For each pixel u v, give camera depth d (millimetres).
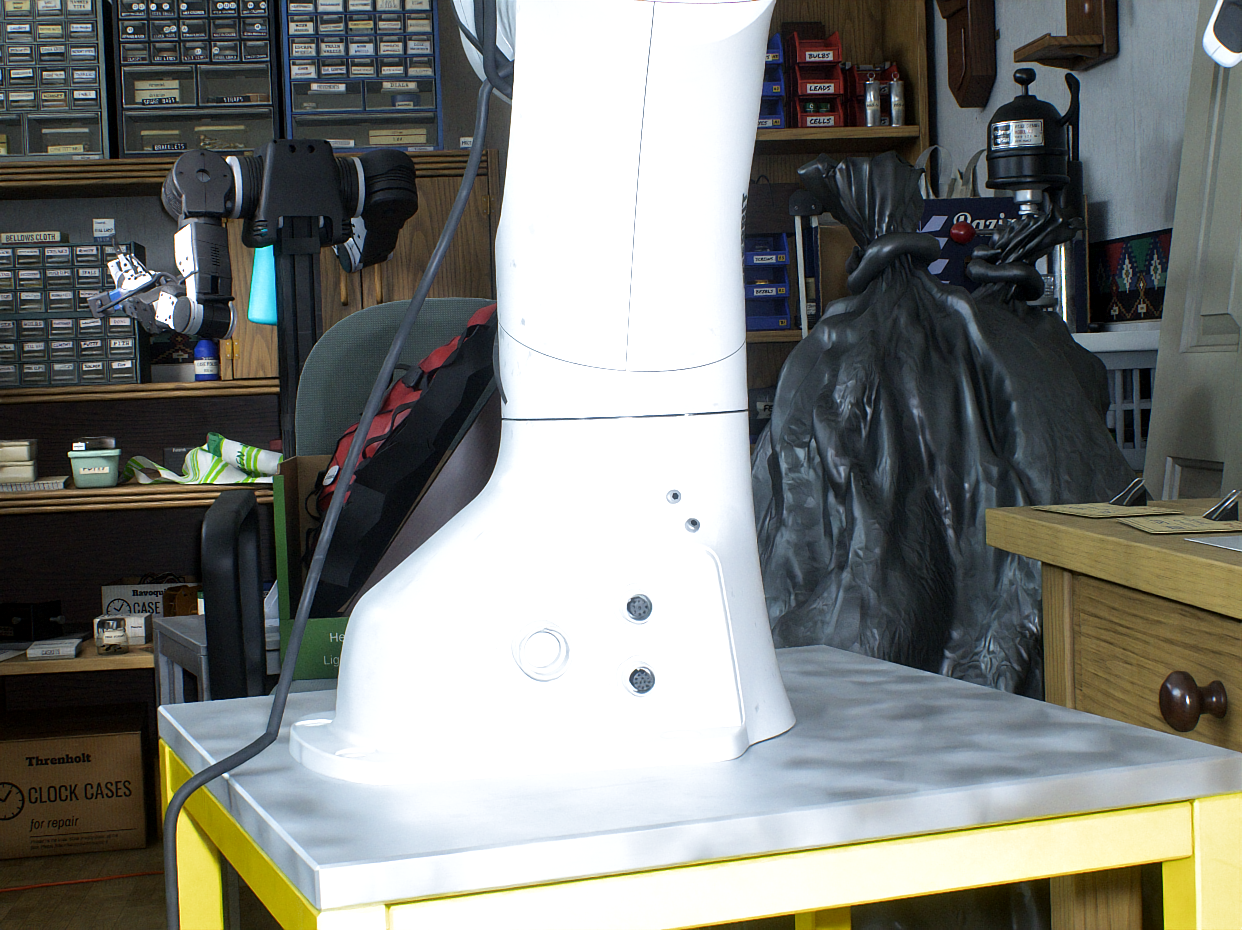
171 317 3148
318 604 2572
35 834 3746
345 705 864
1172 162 2838
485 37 859
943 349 1772
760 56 842
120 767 3770
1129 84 2991
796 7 4298
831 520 1706
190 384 3948
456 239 3990
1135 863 790
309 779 821
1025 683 1622
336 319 3972
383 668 834
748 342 4027
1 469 3667
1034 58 3143
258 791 801
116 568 4216
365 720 843
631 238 845
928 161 4044
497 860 697
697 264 857
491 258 4013
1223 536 1213
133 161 3918
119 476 3858
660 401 854
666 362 854
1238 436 2169
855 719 911
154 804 4179
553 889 706
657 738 830
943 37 3981
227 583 2444
